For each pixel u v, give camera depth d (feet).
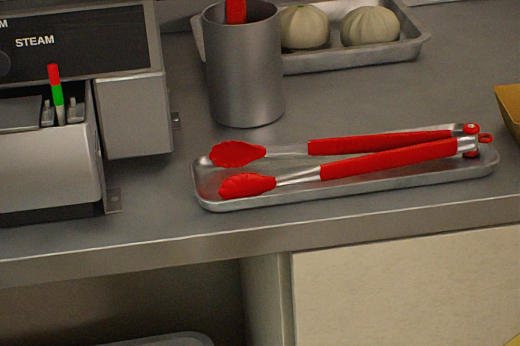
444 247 2.979
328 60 3.752
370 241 2.946
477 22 4.146
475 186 2.970
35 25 2.903
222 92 3.362
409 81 3.666
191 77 3.824
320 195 2.932
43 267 2.804
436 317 3.105
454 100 3.500
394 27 3.878
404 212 2.889
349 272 2.973
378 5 4.236
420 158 3.042
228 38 3.247
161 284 4.881
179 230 2.855
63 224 2.924
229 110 3.383
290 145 3.115
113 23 2.934
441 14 4.254
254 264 3.909
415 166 3.080
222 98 3.374
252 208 2.938
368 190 2.953
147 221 2.910
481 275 3.050
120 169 3.203
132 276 4.834
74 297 4.845
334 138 3.100
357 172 2.997
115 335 4.990
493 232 2.978
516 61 3.766
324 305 3.020
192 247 2.843
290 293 3.061
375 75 3.733
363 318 3.066
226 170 3.132
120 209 2.967
